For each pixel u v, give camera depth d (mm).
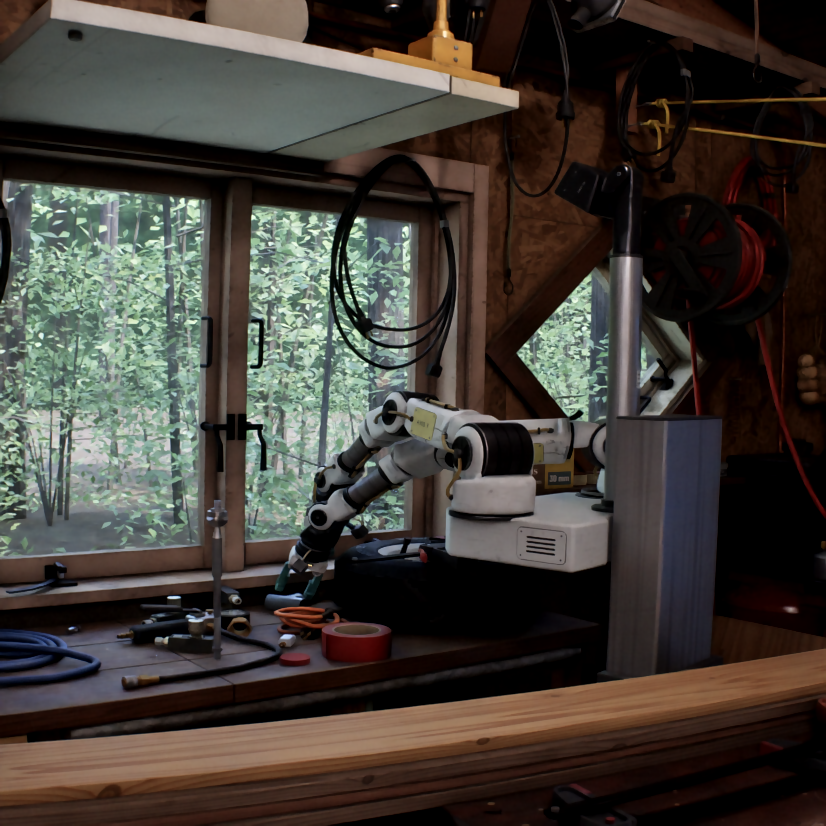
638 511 1587
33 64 1460
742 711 1329
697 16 2854
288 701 1668
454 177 2417
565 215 2646
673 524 1585
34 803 977
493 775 1177
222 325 2198
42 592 1921
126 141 1943
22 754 1069
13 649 1688
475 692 2535
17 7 1843
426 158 2370
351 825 1178
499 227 2524
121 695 1519
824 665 1487
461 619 1939
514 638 1939
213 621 1924
